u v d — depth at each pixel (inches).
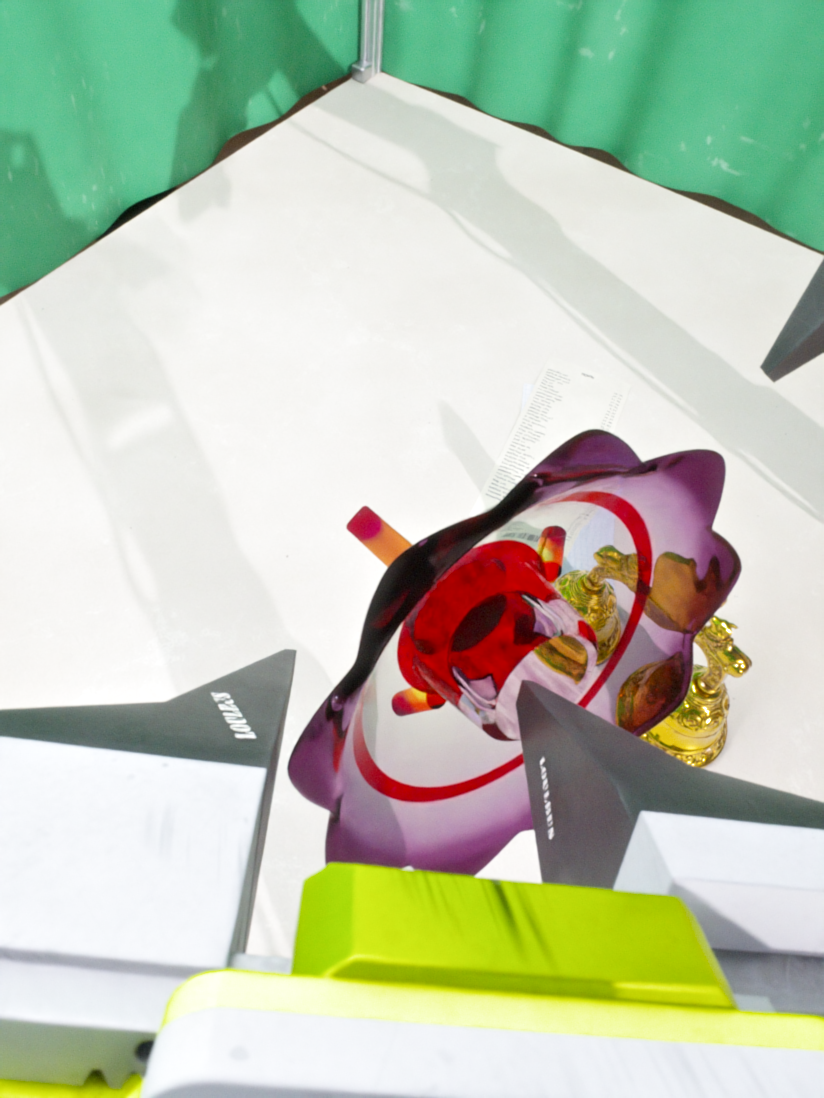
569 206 31.96
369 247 29.39
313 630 20.31
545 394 25.71
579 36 31.25
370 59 35.97
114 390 24.39
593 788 4.34
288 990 2.07
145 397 24.33
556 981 2.18
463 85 35.93
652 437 25.08
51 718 3.77
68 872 2.79
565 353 26.96
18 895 2.66
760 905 3.41
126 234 28.73
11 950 2.47
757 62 28.70
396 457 23.77
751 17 27.49
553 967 2.20
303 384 25.16
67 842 2.92
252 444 23.61
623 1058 2.05
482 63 34.31
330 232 29.72
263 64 31.65
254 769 3.52
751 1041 2.16
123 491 22.28
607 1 29.71
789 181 30.85
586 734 4.91
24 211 25.08
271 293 27.50
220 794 3.33
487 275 29.01
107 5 24.35
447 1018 2.08
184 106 28.77
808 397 26.73
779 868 3.49
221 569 21.11
